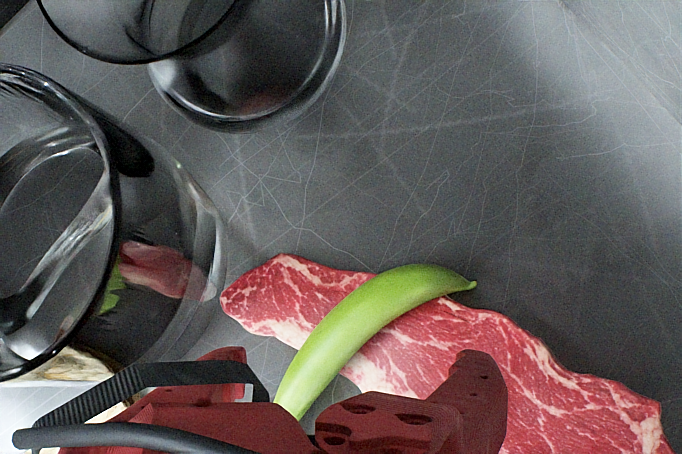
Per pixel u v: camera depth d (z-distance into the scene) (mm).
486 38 387
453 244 386
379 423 214
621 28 334
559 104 378
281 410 221
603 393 357
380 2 399
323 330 374
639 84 370
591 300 371
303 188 403
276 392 401
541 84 380
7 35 443
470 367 273
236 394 295
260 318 395
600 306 370
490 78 386
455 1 391
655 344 364
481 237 383
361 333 370
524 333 366
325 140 402
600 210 372
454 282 370
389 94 396
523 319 377
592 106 375
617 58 373
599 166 373
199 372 239
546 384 363
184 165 417
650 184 367
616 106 372
